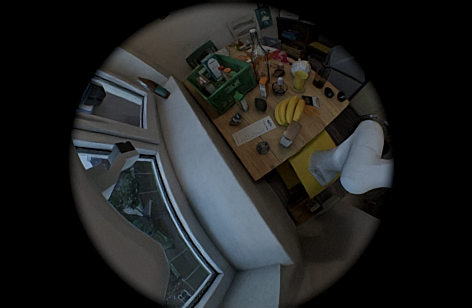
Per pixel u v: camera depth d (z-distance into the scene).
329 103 0.314
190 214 0.281
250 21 0.432
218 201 0.264
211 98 0.403
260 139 0.462
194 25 0.356
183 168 0.325
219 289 0.132
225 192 0.257
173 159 0.353
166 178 0.294
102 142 0.132
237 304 0.082
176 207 0.266
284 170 1.035
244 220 0.231
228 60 0.410
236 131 0.514
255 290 0.115
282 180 1.046
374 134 0.087
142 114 0.351
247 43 0.417
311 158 0.448
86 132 0.085
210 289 0.129
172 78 0.465
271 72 0.444
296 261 0.262
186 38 0.461
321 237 0.465
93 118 0.099
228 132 0.532
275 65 0.432
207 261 0.213
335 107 0.300
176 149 0.349
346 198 0.672
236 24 0.438
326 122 0.329
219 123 0.559
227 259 0.239
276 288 0.098
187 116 0.339
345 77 0.314
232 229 0.241
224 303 0.091
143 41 0.262
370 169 0.092
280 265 0.169
